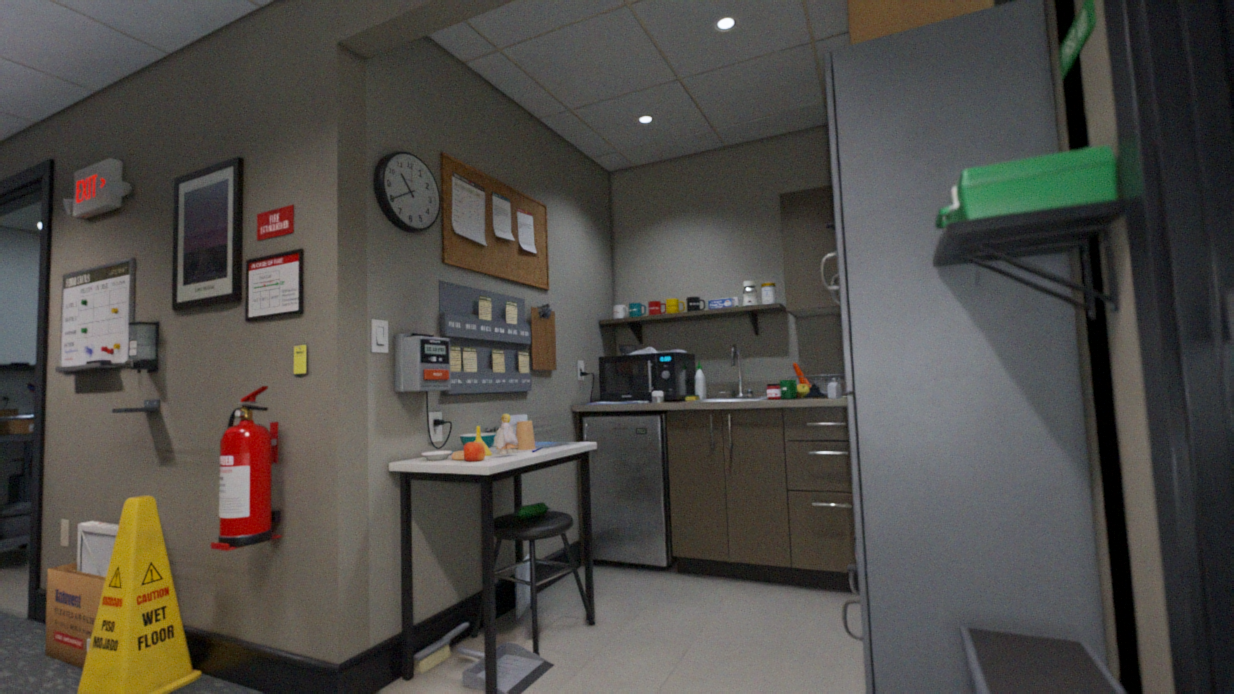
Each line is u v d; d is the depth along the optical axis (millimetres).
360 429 1926
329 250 1906
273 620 1939
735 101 2975
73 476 2583
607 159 3664
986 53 1265
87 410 2556
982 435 1234
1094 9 967
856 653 2043
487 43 2403
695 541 2907
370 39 1934
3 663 2210
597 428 3197
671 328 3635
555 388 3078
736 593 2678
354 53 2004
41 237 2799
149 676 1911
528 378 2793
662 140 3413
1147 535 909
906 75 1333
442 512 2250
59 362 2663
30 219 4797
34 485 2706
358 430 1919
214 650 2045
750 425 2815
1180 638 782
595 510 3178
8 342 4912
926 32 1319
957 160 1280
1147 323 815
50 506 2664
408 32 1905
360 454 1920
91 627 2125
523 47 2441
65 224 2734
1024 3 1239
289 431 1950
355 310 1939
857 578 2638
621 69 2637
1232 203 741
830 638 2171
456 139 2471
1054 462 1177
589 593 2430
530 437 2271
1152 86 792
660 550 3002
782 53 2556
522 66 2583
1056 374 1183
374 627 1925
